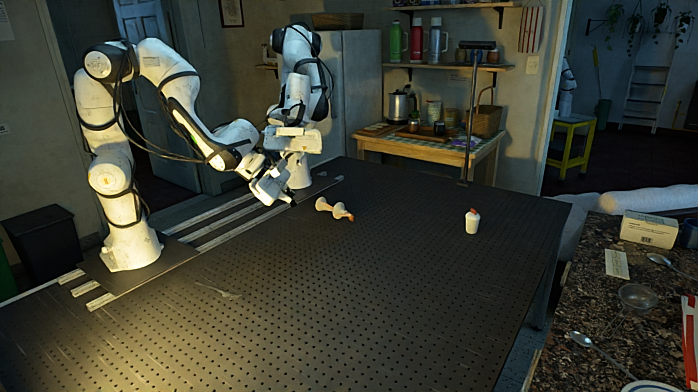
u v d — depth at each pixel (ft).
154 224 10.253
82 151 8.623
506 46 8.153
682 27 14.693
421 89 9.612
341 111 8.772
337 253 4.509
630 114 17.589
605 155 14.639
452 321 3.436
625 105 17.585
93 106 3.505
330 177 6.754
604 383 2.135
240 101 11.957
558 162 11.900
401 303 3.677
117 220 3.947
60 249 7.677
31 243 7.225
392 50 9.136
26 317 3.568
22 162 7.767
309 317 3.527
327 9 10.383
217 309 3.655
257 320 3.503
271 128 4.289
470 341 3.212
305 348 3.186
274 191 3.985
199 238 4.896
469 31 8.482
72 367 3.023
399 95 9.143
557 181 12.017
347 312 3.579
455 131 8.401
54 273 7.688
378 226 5.087
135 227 4.059
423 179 6.582
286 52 4.816
